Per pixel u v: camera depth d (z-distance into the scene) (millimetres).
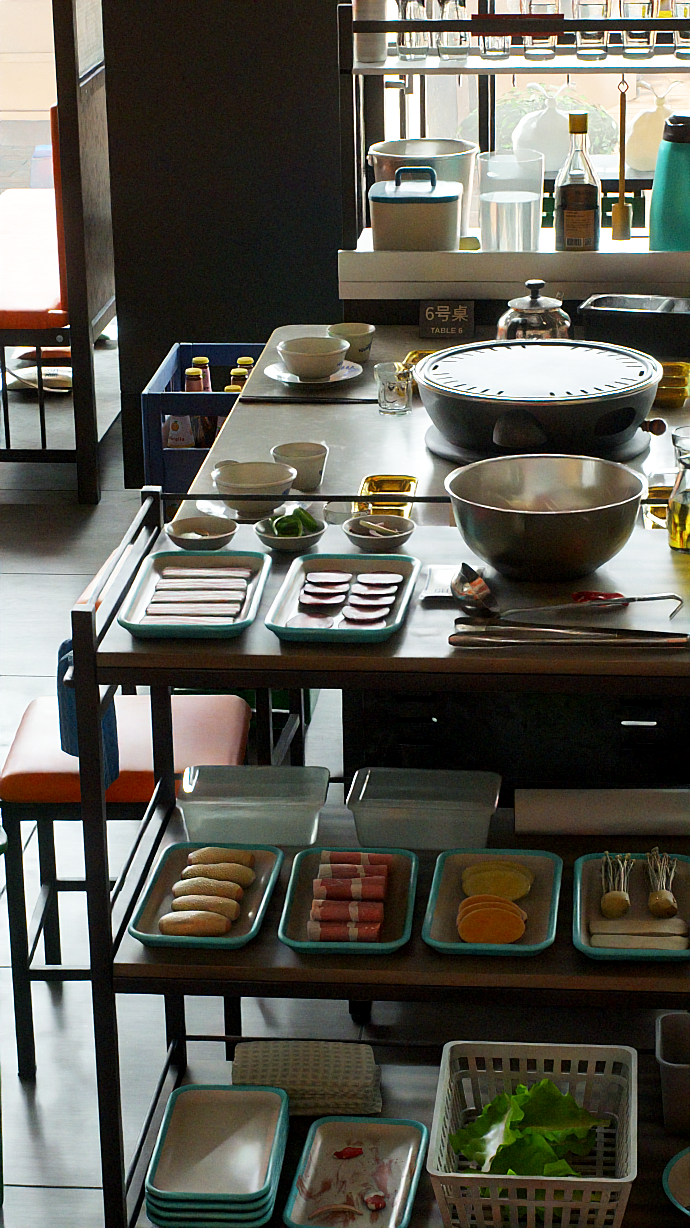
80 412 6176
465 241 4783
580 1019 3877
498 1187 3055
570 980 2886
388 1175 3178
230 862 3121
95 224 6229
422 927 2999
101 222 6298
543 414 3732
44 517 6163
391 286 4602
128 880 3119
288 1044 3394
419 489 3715
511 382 3815
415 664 2788
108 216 6381
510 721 3712
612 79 9599
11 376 6790
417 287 4598
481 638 2800
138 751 3664
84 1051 3817
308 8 5837
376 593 2927
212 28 5871
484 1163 3100
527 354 3962
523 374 3851
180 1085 3395
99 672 2824
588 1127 3179
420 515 3605
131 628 2837
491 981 2896
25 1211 3429
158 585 2984
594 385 3796
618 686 2773
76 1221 3405
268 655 2801
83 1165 3531
